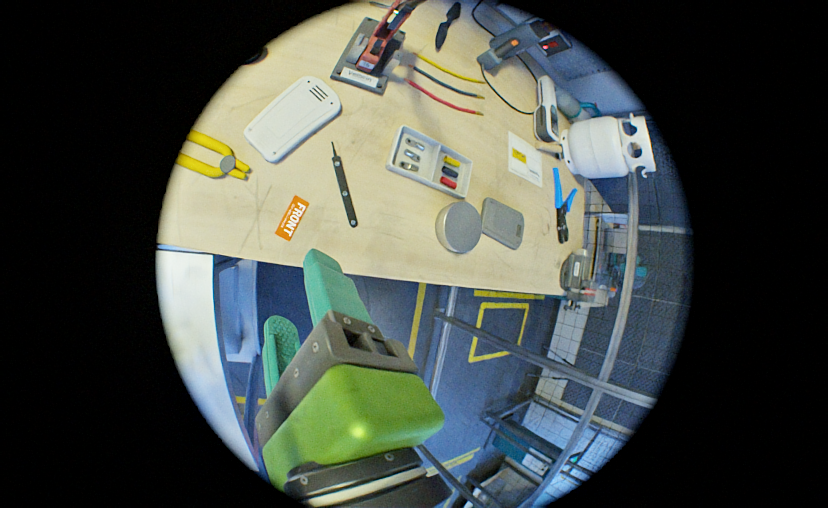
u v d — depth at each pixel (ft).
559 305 8.006
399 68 1.057
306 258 0.465
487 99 1.434
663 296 4.581
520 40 1.193
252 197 0.797
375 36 0.794
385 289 4.399
